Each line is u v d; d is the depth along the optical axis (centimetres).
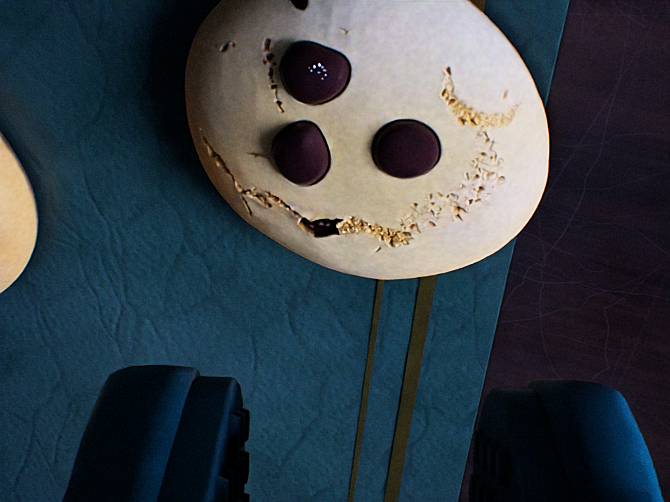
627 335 21.2
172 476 7.6
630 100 18.6
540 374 22.4
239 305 23.9
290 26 18.3
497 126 18.2
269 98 18.8
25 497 30.2
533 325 21.8
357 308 22.9
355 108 18.2
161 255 23.8
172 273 24.0
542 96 19.0
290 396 24.9
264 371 24.7
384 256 20.1
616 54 18.2
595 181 19.6
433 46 17.8
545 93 18.9
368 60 17.9
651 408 22.0
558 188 19.9
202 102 19.7
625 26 17.9
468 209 19.0
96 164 23.0
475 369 22.8
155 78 21.3
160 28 20.7
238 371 25.0
